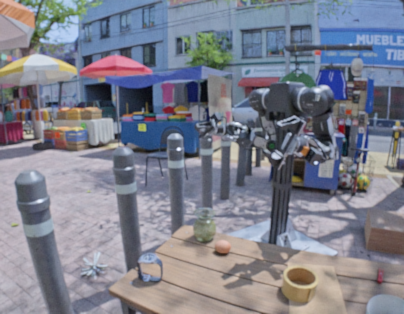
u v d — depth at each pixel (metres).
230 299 0.594
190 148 5.132
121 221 1.375
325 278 0.641
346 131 3.459
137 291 0.622
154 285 0.648
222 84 5.805
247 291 0.620
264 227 1.337
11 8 1.697
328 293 0.580
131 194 1.346
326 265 0.703
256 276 0.680
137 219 1.408
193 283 0.658
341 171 3.365
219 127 1.118
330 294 0.575
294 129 0.686
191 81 6.781
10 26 2.433
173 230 1.959
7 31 2.489
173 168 1.857
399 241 1.627
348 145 3.480
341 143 2.828
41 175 0.868
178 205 1.910
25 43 2.613
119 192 1.327
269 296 0.596
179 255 0.793
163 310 0.558
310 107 0.859
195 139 5.169
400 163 4.049
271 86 1.000
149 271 0.708
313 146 0.758
